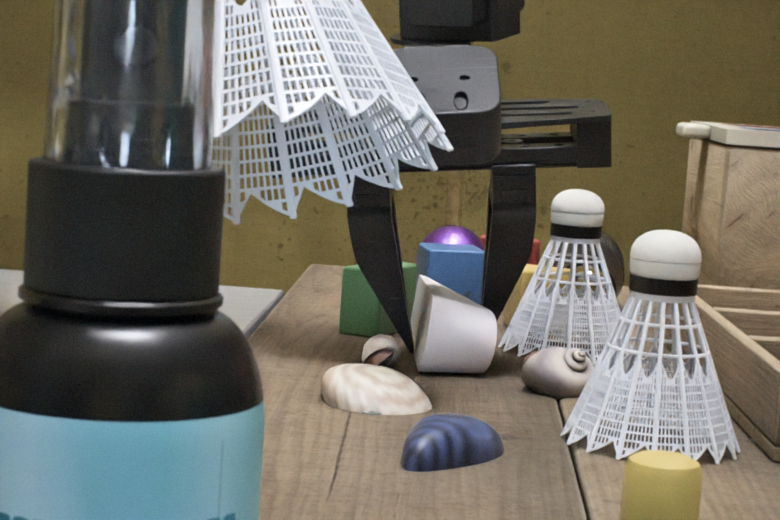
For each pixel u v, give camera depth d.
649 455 0.322
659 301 0.610
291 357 0.762
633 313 0.633
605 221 1.664
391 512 0.507
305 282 1.025
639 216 1.661
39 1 1.666
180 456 0.209
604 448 0.616
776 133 0.885
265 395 0.671
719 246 0.894
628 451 0.598
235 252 1.683
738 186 0.889
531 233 0.739
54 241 0.212
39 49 1.671
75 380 0.206
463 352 0.735
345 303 0.834
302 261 1.682
